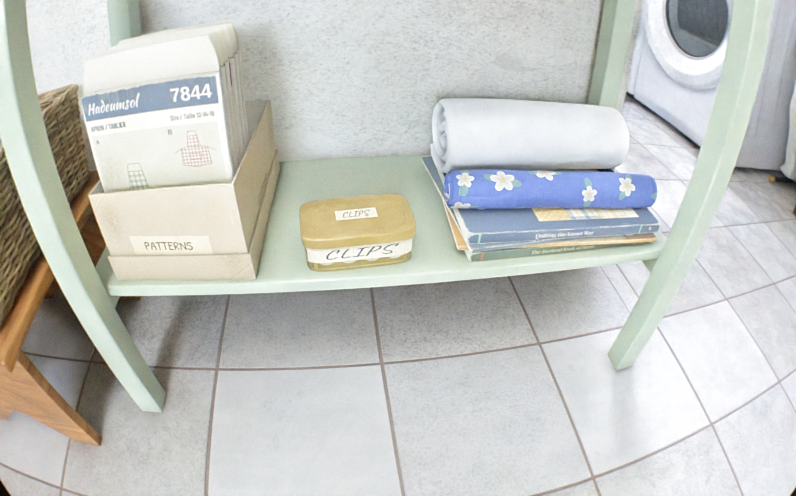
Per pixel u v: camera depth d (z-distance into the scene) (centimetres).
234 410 53.1
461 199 46.6
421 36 58.0
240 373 58.4
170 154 36.0
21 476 33.2
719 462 42.9
